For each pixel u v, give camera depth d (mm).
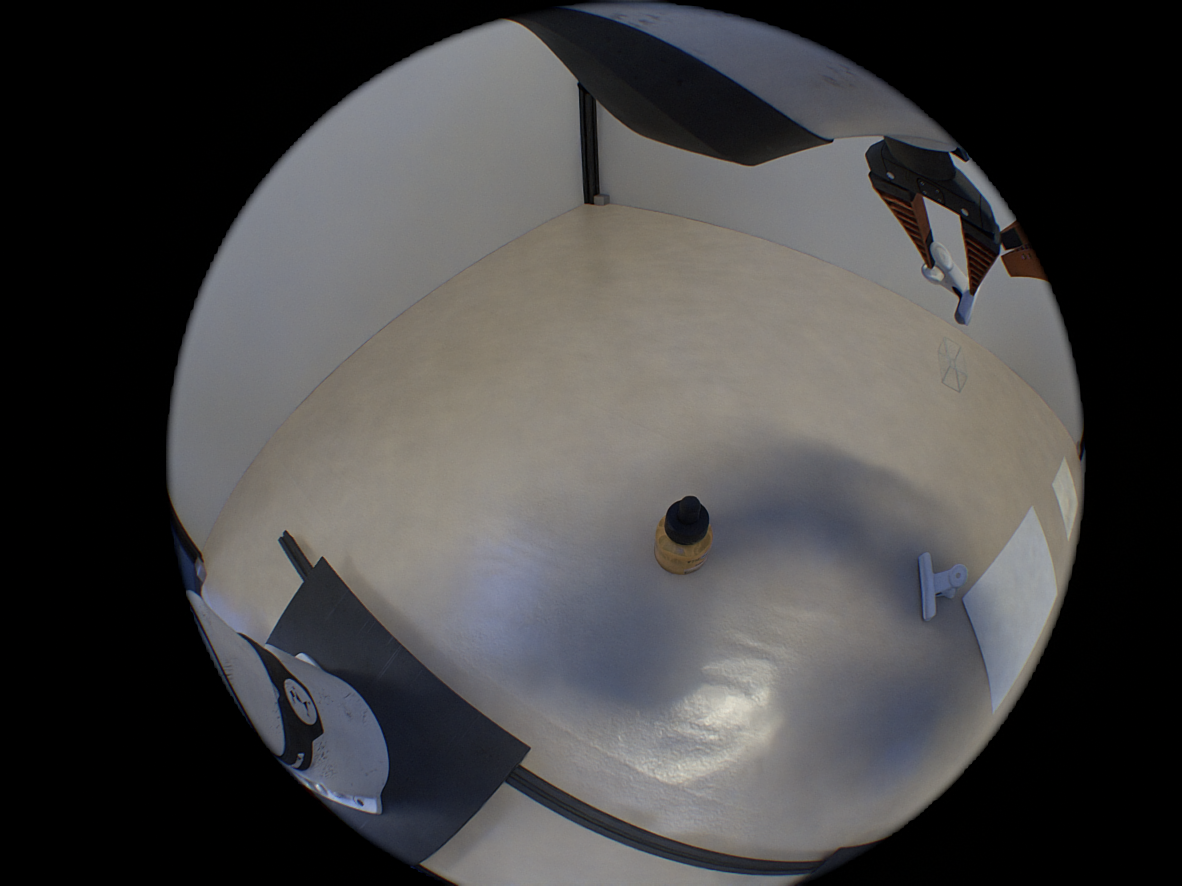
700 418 519
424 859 171
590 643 363
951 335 671
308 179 346
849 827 211
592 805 266
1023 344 558
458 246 734
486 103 551
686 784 278
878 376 573
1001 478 452
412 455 492
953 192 142
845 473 467
